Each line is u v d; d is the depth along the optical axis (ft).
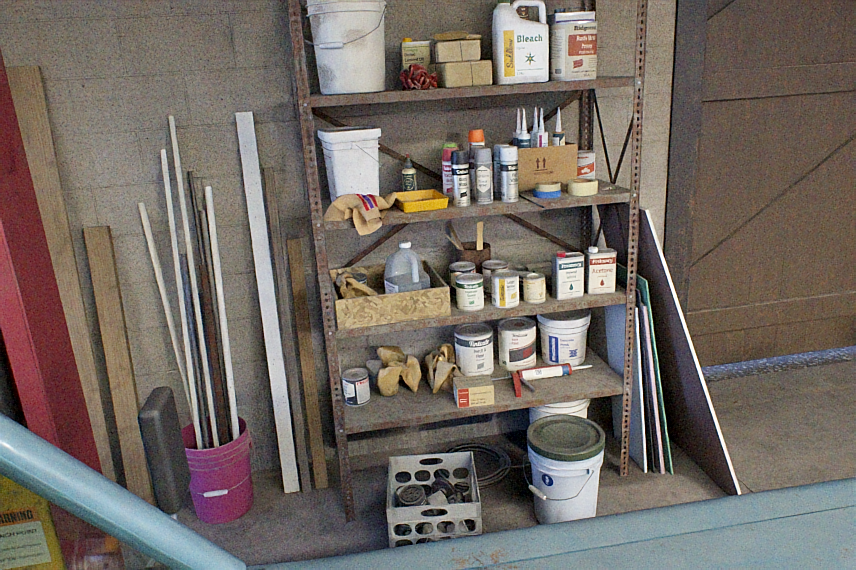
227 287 9.128
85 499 2.729
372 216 7.408
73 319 8.475
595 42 7.708
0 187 4.454
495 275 8.350
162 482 3.390
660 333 9.057
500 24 7.512
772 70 10.661
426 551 3.356
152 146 8.422
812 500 3.634
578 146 9.484
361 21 7.390
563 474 7.964
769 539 3.294
